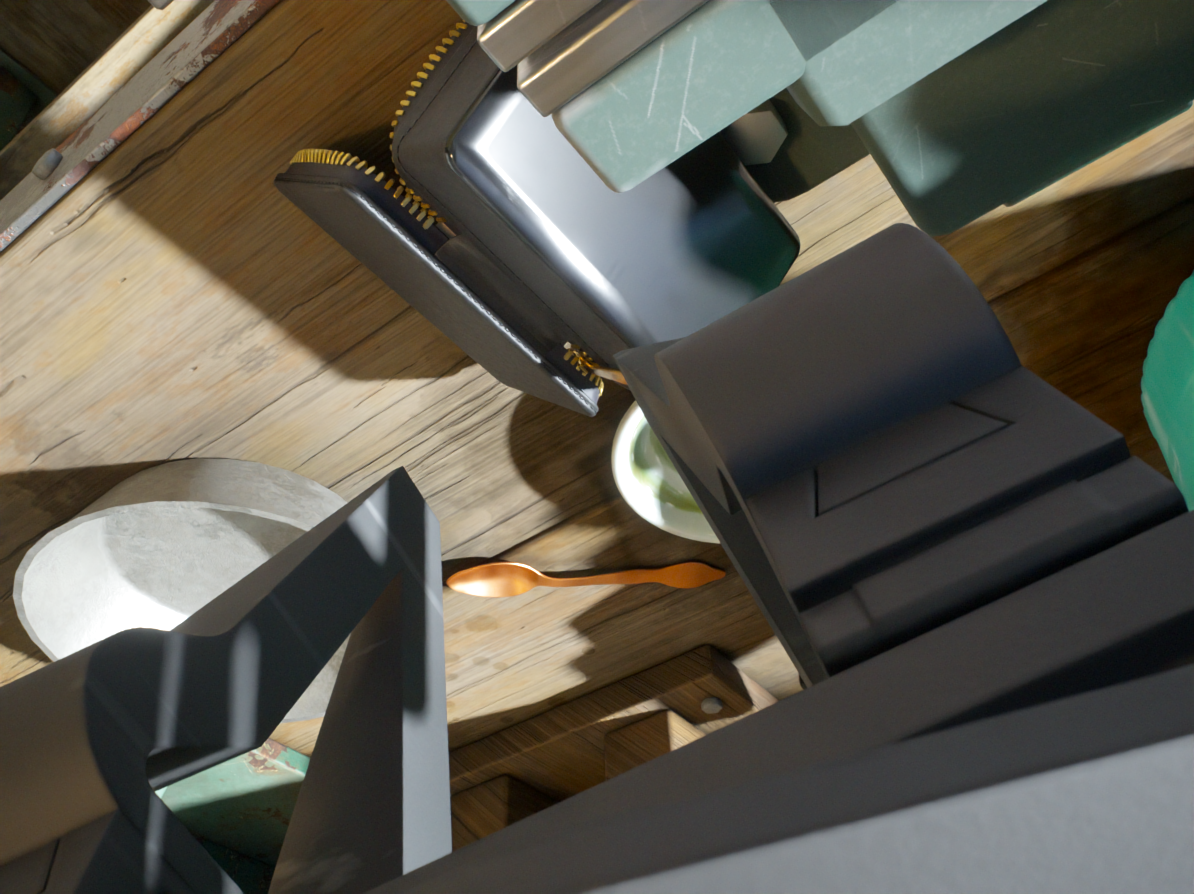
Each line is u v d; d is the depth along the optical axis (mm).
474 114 229
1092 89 219
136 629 84
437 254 270
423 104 249
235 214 317
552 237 247
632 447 371
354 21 276
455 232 269
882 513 60
